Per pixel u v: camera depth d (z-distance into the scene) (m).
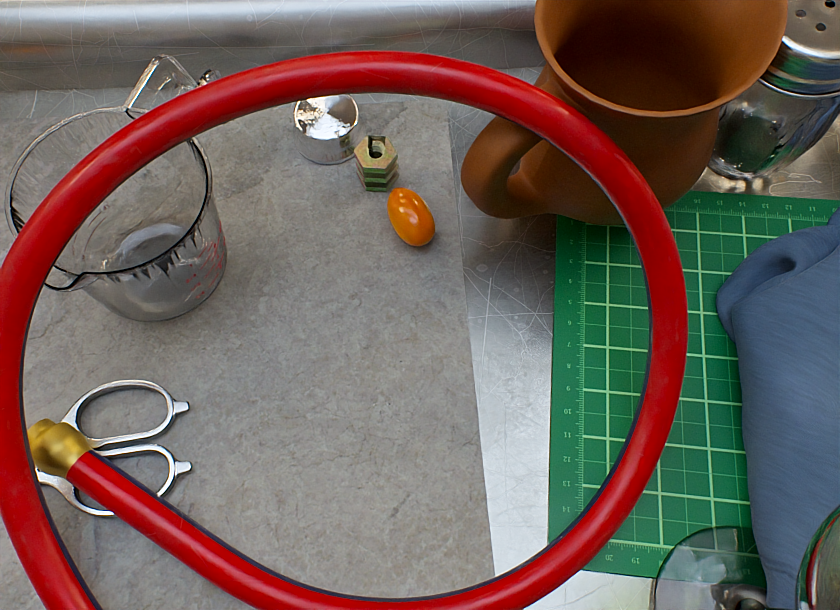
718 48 0.406
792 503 0.392
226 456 0.431
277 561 0.411
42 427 0.410
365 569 0.409
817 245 0.441
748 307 0.430
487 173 0.387
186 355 0.453
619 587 0.409
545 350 0.458
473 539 0.415
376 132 0.512
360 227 0.486
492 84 0.355
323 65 0.357
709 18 0.406
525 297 0.471
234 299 0.467
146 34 0.493
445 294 0.469
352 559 0.411
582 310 0.464
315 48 0.505
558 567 0.393
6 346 0.366
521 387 0.449
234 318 0.462
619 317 0.463
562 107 0.360
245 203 0.492
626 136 0.382
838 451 0.391
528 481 0.429
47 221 0.355
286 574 0.409
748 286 0.454
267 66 0.360
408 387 0.447
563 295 0.468
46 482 0.420
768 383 0.410
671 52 0.446
